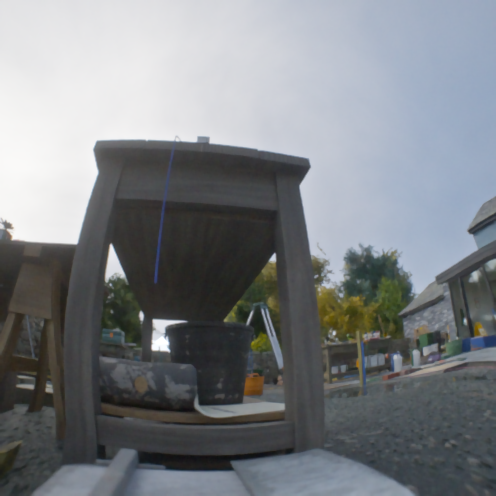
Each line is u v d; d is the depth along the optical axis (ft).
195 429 1.550
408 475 1.354
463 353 11.850
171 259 3.118
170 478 0.972
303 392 1.771
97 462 1.026
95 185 2.092
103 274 1.957
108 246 2.068
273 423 1.700
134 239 2.657
